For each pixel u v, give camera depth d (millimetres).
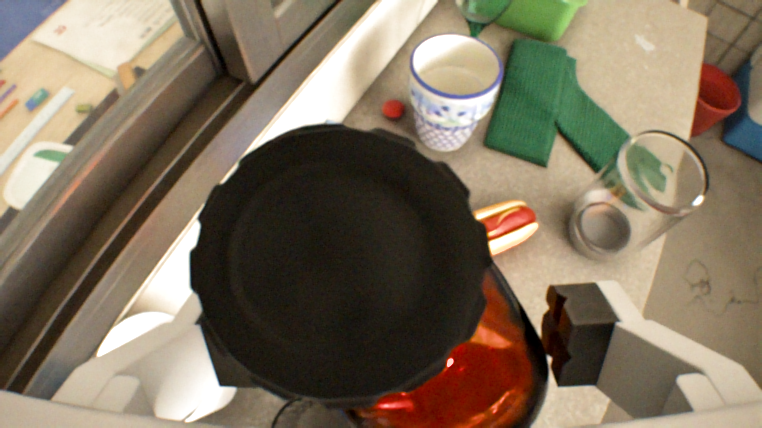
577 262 462
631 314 83
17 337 273
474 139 529
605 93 565
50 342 273
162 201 311
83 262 300
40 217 258
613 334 82
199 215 50
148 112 303
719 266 1280
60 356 267
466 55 466
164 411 80
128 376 69
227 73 378
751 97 1349
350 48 464
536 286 451
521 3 558
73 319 271
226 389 356
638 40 614
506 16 591
